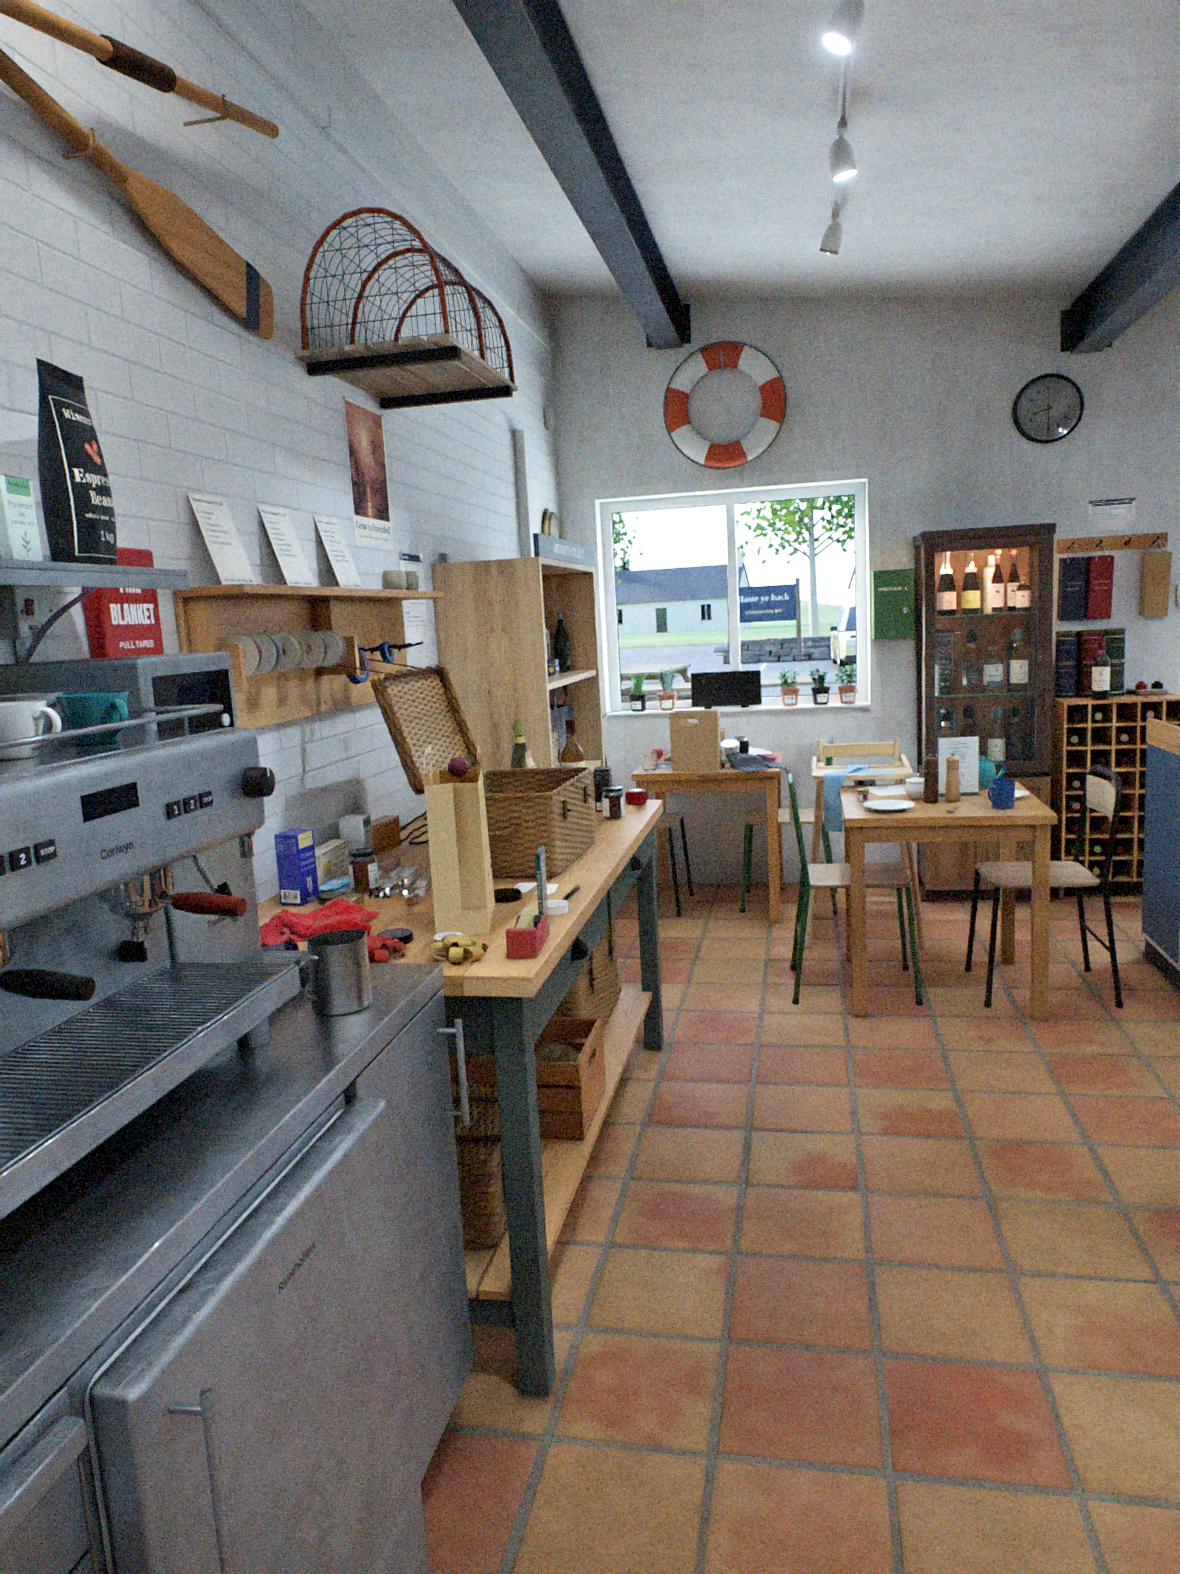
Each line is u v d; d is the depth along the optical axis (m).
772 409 5.301
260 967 1.549
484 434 4.374
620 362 5.502
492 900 2.323
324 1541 1.258
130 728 1.598
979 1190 2.680
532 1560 1.695
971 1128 2.996
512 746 3.758
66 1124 1.074
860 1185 2.737
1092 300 4.913
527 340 5.100
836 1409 1.977
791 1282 2.357
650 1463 1.875
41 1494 0.831
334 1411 1.292
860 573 5.562
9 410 1.752
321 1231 1.268
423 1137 1.747
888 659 5.480
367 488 3.180
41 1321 0.927
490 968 1.935
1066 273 4.695
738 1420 1.964
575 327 5.518
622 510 5.752
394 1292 1.481
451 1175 1.876
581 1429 1.963
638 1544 1.713
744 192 3.970
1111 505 5.151
